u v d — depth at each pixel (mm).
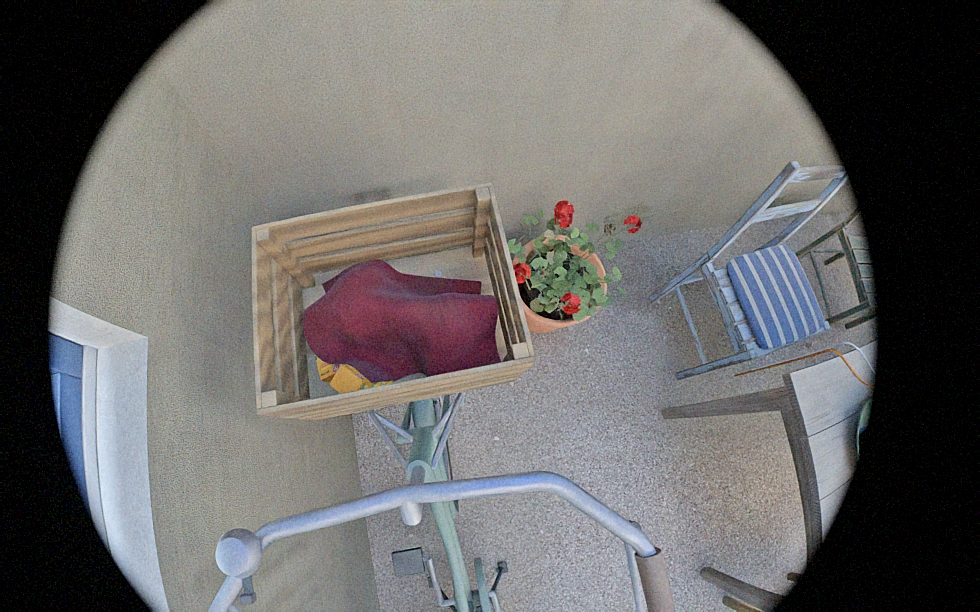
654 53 736
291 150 829
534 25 646
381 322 618
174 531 453
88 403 439
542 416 1486
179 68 556
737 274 1132
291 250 638
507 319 623
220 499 577
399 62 676
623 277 1655
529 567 1334
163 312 527
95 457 430
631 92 845
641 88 836
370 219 601
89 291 384
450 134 891
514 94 805
